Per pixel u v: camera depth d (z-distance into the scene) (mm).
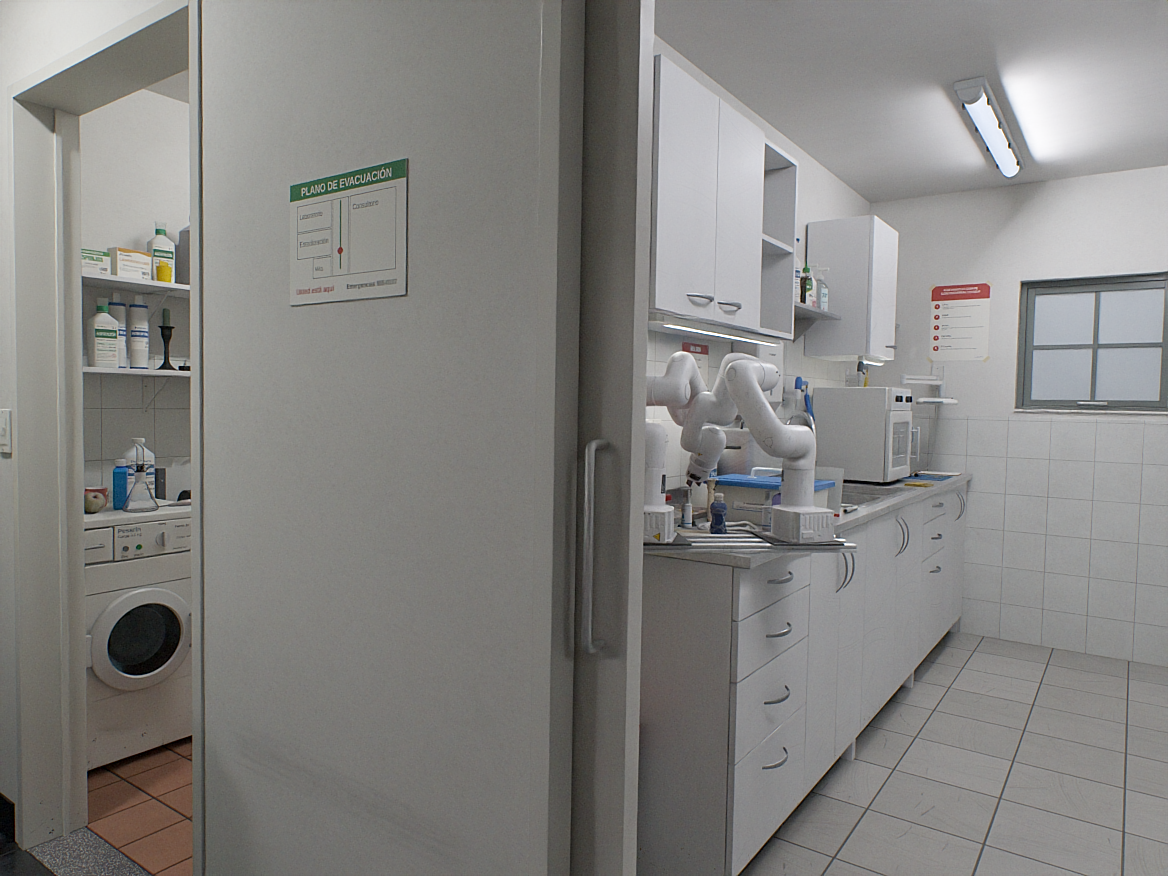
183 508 2814
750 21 2465
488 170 1117
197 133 1544
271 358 1432
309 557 1382
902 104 3116
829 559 2414
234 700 1533
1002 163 3615
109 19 1751
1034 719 3188
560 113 1036
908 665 3361
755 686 1969
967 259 4342
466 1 1133
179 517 2756
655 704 2006
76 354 2205
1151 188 3861
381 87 1242
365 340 1280
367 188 1264
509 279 1100
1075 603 4085
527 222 1079
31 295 2110
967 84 2866
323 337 1343
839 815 2411
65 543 2191
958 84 2883
